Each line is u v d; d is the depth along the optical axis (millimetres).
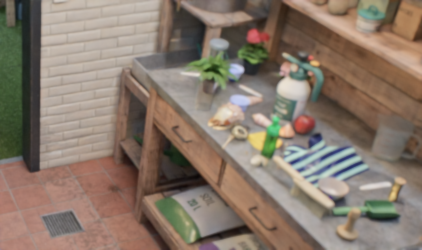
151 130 3067
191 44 3657
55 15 3280
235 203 2460
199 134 2591
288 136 2474
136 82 3427
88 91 3619
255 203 2330
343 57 2637
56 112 3628
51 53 3401
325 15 2433
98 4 3324
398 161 2358
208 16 3043
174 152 3544
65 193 3643
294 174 2178
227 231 3071
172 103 2768
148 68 3524
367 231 2034
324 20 2402
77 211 3509
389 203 2104
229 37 3465
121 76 3564
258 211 2321
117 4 3362
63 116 3659
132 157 3631
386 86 2449
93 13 3344
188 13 3531
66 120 3683
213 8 3069
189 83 2872
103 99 3679
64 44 3397
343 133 2520
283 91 2494
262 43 2859
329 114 2642
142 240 3310
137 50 3563
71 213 3511
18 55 5155
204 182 3456
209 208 3069
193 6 3139
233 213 3055
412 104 2348
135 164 3598
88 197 3611
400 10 2247
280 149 2425
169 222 3116
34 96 3506
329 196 2132
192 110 2672
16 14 5735
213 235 3047
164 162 3589
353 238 1986
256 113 2650
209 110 2672
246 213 2399
